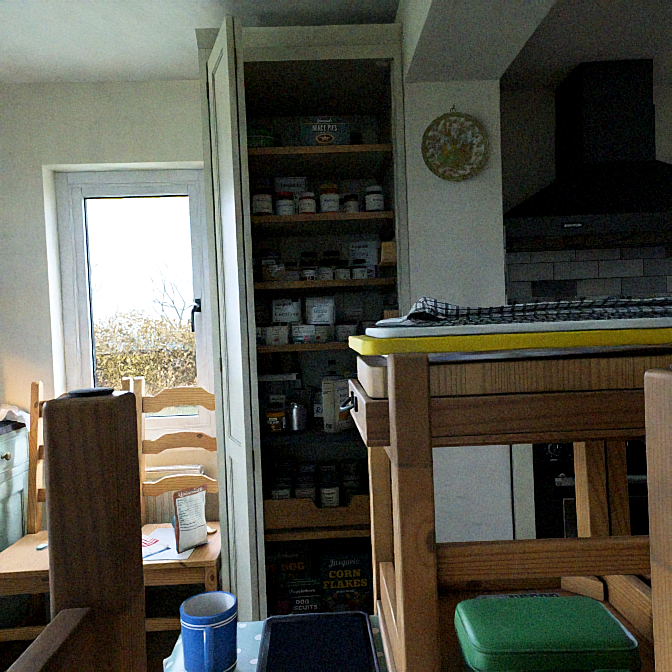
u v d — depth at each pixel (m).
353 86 2.285
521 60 2.308
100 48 2.271
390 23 2.159
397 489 0.632
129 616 0.342
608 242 2.421
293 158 2.235
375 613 1.035
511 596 0.963
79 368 2.706
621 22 2.055
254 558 1.735
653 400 0.371
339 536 2.075
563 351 0.705
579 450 1.043
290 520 2.079
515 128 2.612
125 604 0.337
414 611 0.635
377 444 0.692
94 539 0.332
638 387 0.706
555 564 0.649
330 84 2.257
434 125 1.986
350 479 2.223
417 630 0.636
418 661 0.637
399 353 0.651
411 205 2.014
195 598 0.886
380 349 0.685
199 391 2.487
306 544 2.299
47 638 0.291
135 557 0.356
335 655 0.865
